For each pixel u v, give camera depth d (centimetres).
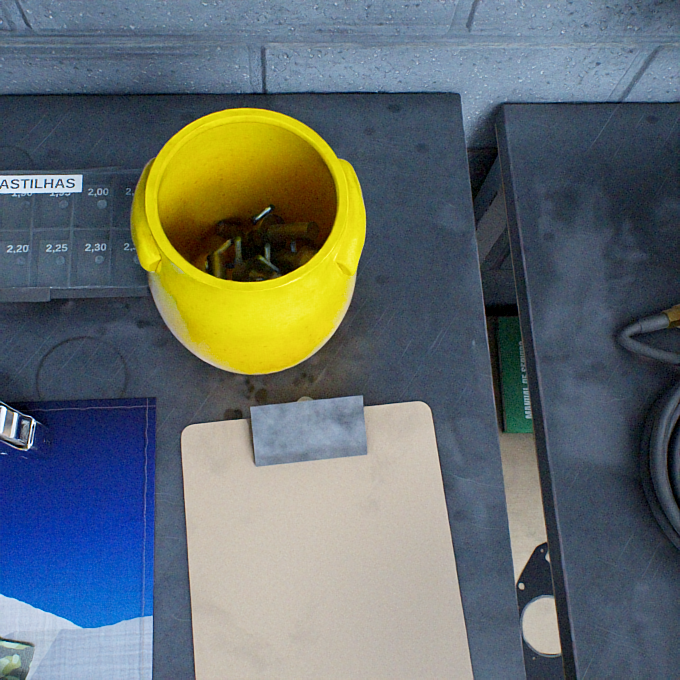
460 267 75.2
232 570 65.4
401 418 70.1
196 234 70.5
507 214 82.7
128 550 65.5
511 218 81.3
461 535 67.7
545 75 80.1
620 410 74.0
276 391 70.5
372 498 67.9
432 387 71.5
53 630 63.3
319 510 67.3
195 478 67.5
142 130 77.6
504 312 154.7
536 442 75.4
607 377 74.9
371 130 79.2
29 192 71.6
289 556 66.0
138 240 53.2
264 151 61.8
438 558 66.7
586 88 82.6
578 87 82.4
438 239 76.0
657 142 83.1
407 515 67.6
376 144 78.7
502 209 95.9
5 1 66.8
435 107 80.4
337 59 75.9
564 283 77.6
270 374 70.9
